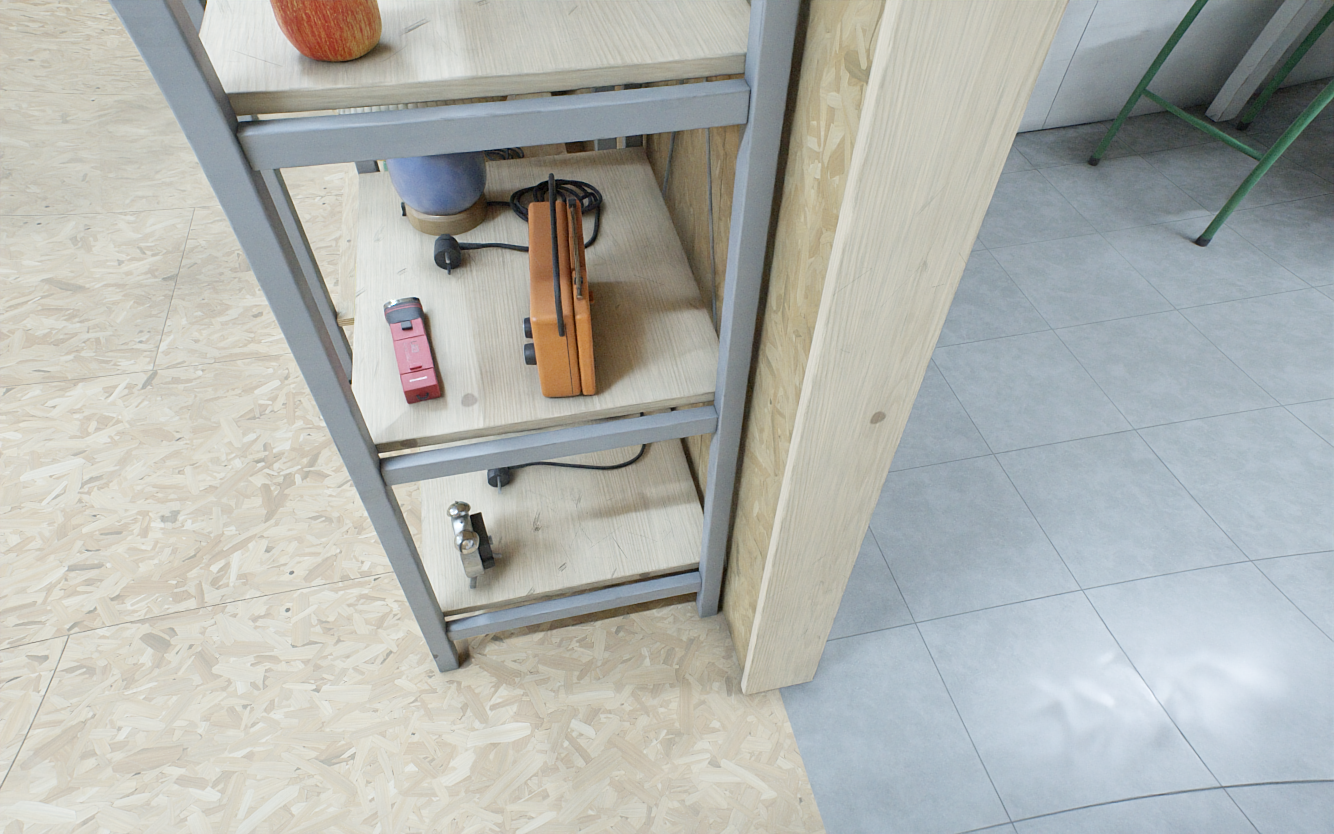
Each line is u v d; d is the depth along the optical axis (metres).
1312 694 1.271
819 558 0.963
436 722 1.207
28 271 1.879
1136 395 1.671
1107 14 2.150
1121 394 1.673
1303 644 1.321
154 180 2.136
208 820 1.125
